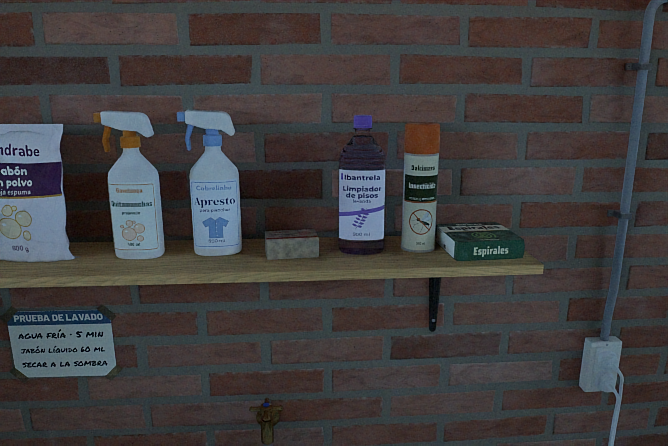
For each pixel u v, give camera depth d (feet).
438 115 3.573
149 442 4.015
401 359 4.017
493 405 4.183
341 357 3.965
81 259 3.257
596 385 4.047
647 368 4.210
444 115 3.576
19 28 3.236
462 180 3.698
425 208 3.332
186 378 3.914
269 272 3.068
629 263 3.970
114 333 3.777
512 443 4.281
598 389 4.102
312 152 3.571
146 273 3.034
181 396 3.952
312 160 3.585
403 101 3.531
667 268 3.996
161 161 3.506
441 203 3.738
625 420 4.315
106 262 3.208
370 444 4.173
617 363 3.933
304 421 4.085
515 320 4.007
